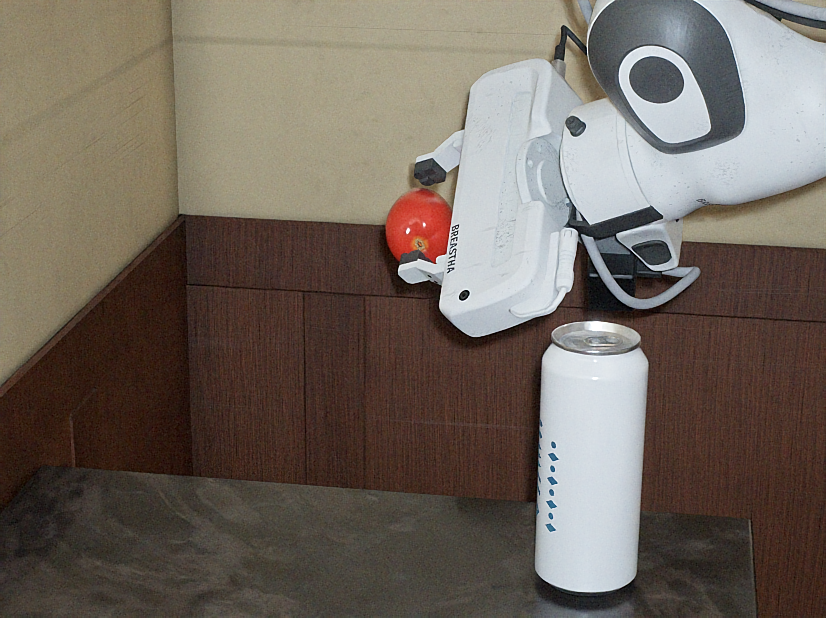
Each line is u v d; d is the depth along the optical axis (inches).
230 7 61.31
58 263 51.87
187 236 64.06
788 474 63.41
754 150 40.79
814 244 60.73
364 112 61.77
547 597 43.00
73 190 52.78
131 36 57.41
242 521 46.89
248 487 48.95
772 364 62.15
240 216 63.80
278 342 64.94
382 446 65.65
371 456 65.86
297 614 42.09
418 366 64.36
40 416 50.26
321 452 66.06
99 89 54.58
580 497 41.91
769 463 63.39
